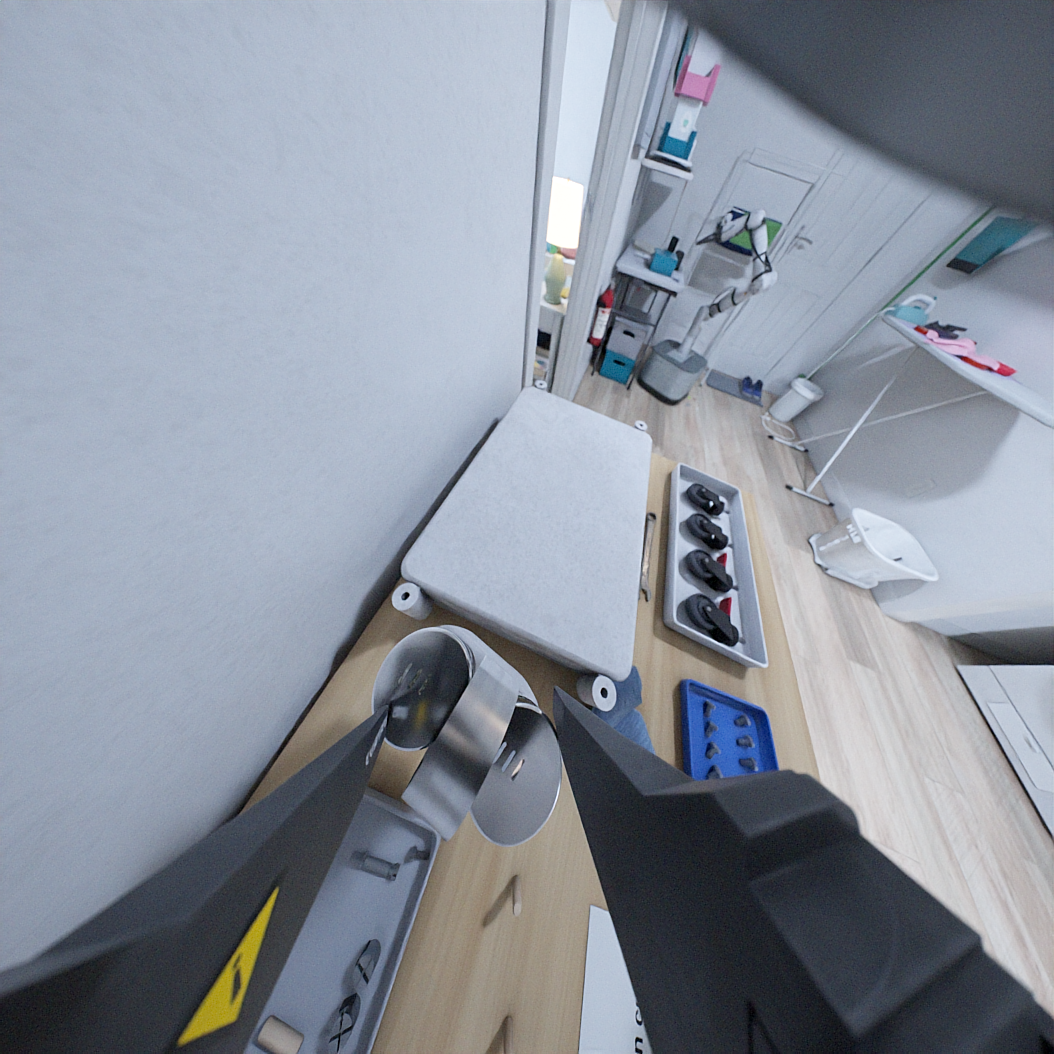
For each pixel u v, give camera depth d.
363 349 0.196
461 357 0.328
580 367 1.792
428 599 0.289
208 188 0.106
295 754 0.232
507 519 0.318
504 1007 0.185
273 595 0.193
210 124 0.102
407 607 0.244
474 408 0.413
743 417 2.306
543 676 0.301
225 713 0.188
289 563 0.197
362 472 0.236
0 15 0.067
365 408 0.216
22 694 0.104
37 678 0.107
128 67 0.084
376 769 0.236
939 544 1.268
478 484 0.339
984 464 1.216
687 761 0.273
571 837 0.236
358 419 0.213
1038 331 1.194
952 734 1.094
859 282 1.980
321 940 0.184
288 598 0.206
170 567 0.134
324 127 0.134
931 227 1.704
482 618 0.262
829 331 2.234
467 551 0.286
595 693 0.234
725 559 0.409
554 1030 0.183
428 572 0.265
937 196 1.613
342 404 0.195
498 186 0.285
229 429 0.138
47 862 0.127
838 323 2.179
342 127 0.141
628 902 0.055
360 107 0.145
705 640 0.337
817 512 1.754
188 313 0.112
